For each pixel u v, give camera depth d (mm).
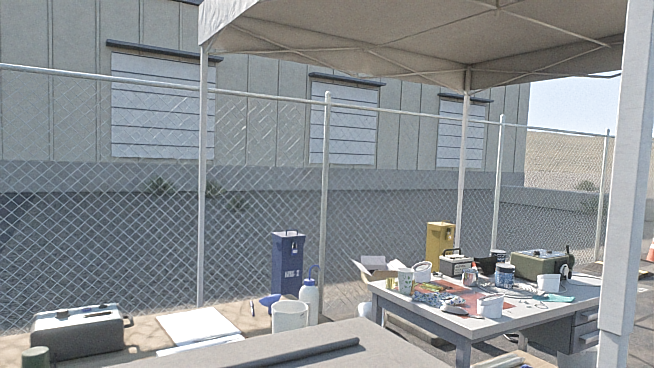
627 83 638
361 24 2941
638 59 626
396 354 846
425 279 2158
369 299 4171
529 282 2254
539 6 2667
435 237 3457
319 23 2927
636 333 3586
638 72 626
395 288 2051
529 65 3395
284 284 2715
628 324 655
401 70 3506
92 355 1270
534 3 2659
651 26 612
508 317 1729
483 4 2166
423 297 1900
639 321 3870
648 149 637
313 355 827
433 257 3477
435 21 2985
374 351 855
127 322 1525
